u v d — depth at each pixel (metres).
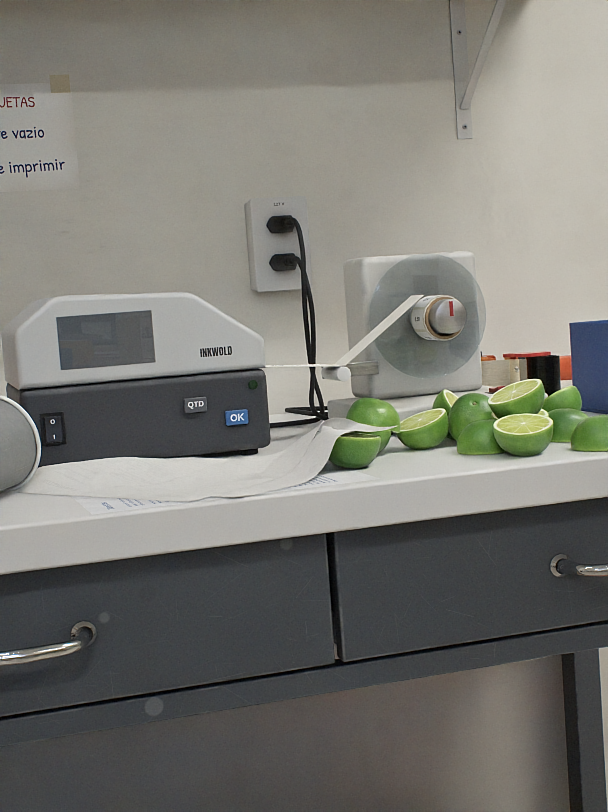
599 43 1.795
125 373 1.219
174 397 1.235
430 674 1.096
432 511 1.048
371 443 1.106
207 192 1.648
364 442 1.102
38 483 1.120
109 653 1.011
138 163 1.621
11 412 1.099
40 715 1.003
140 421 1.226
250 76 1.655
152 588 1.018
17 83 1.572
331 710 1.742
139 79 1.614
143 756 1.671
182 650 1.028
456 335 1.391
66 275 1.604
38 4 1.573
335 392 1.715
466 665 1.106
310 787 1.740
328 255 1.700
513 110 1.764
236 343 1.249
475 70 1.685
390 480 1.039
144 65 1.615
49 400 1.200
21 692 0.993
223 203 1.655
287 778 1.730
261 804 1.722
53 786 1.639
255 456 1.167
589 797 1.795
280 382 1.692
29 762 1.628
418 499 1.044
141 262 1.630
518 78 1.763
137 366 1.222
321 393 1.710
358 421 1.188
